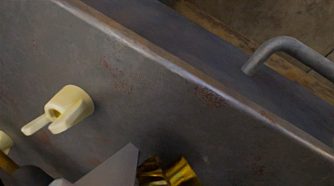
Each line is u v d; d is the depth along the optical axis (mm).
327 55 786
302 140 64
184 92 66
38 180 116
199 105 67
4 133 148
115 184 56
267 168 75
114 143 101
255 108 65
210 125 71
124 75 70
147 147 93
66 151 129
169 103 71
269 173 76
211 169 87
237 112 64
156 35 111
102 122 93
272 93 131
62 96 76
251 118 63
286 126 66
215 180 92
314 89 625
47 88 91
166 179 69
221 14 821
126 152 74
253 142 69
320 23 726
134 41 62
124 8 124
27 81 93
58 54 74
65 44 70
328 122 143
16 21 71
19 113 117
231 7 793
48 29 68
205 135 75
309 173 70
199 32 178
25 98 103
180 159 77
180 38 130
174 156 90
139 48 62
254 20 795
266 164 74
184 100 68
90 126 99
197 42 144
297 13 732
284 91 153
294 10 729
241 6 779
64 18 63
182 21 181
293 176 73
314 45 778
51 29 68
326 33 738
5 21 73
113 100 80
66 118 65
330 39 745
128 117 84
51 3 61
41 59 79
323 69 120
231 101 63
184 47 118
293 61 842
